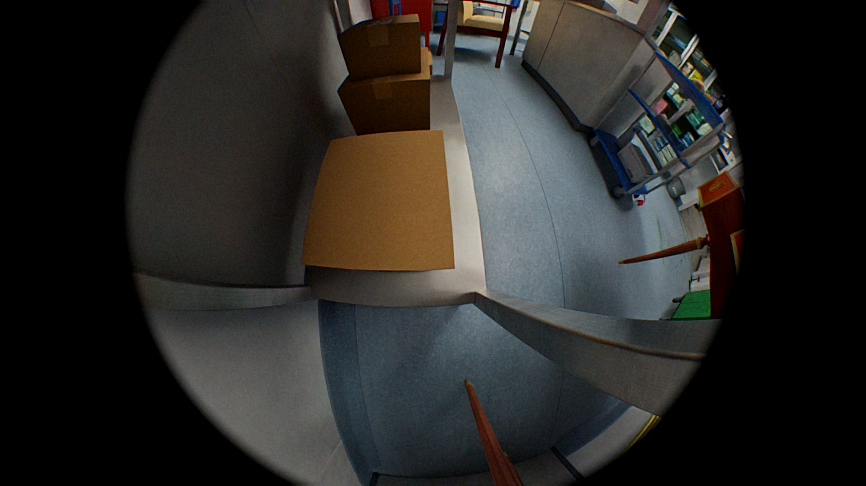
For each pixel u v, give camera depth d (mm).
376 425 280
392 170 309
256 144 219
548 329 98
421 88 365
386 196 287
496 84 1102
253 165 219
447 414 326
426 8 652
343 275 348
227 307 98
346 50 259
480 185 709
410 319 497
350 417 281
